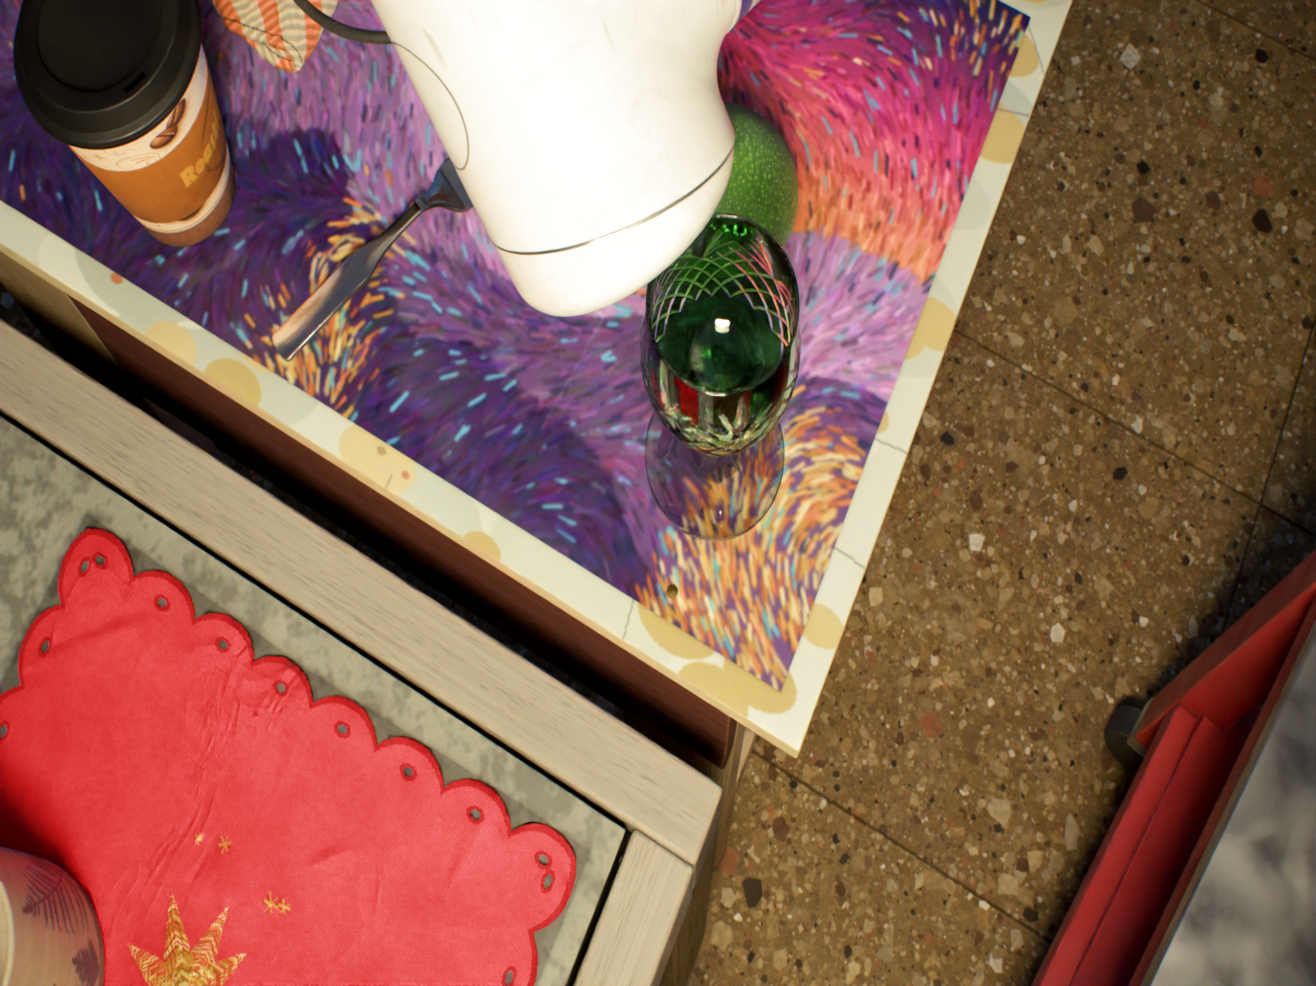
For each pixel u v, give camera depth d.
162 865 0.739
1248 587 1.383
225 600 0.776
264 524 0.786
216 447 1.178
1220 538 1.396
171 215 0.695
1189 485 1.411
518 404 0.702
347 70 0.752
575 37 0.484
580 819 0.742
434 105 0.509
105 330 0.844
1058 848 1.325
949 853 1.326
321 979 0.723
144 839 0.743
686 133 0.515
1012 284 1.469
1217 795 1.115
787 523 0.684
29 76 0.619
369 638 0.768
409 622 0.770
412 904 0.731
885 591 1.390
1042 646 1.373
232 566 0.799
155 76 0.618
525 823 0.742
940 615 1.383
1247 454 1.418
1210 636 1.372
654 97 0.503
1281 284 1.463
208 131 0.674
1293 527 1.398
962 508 1.410
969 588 1.389
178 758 0.753
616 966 0.723
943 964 1.301
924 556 1.398
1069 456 1.421
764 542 0.682
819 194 0.728
